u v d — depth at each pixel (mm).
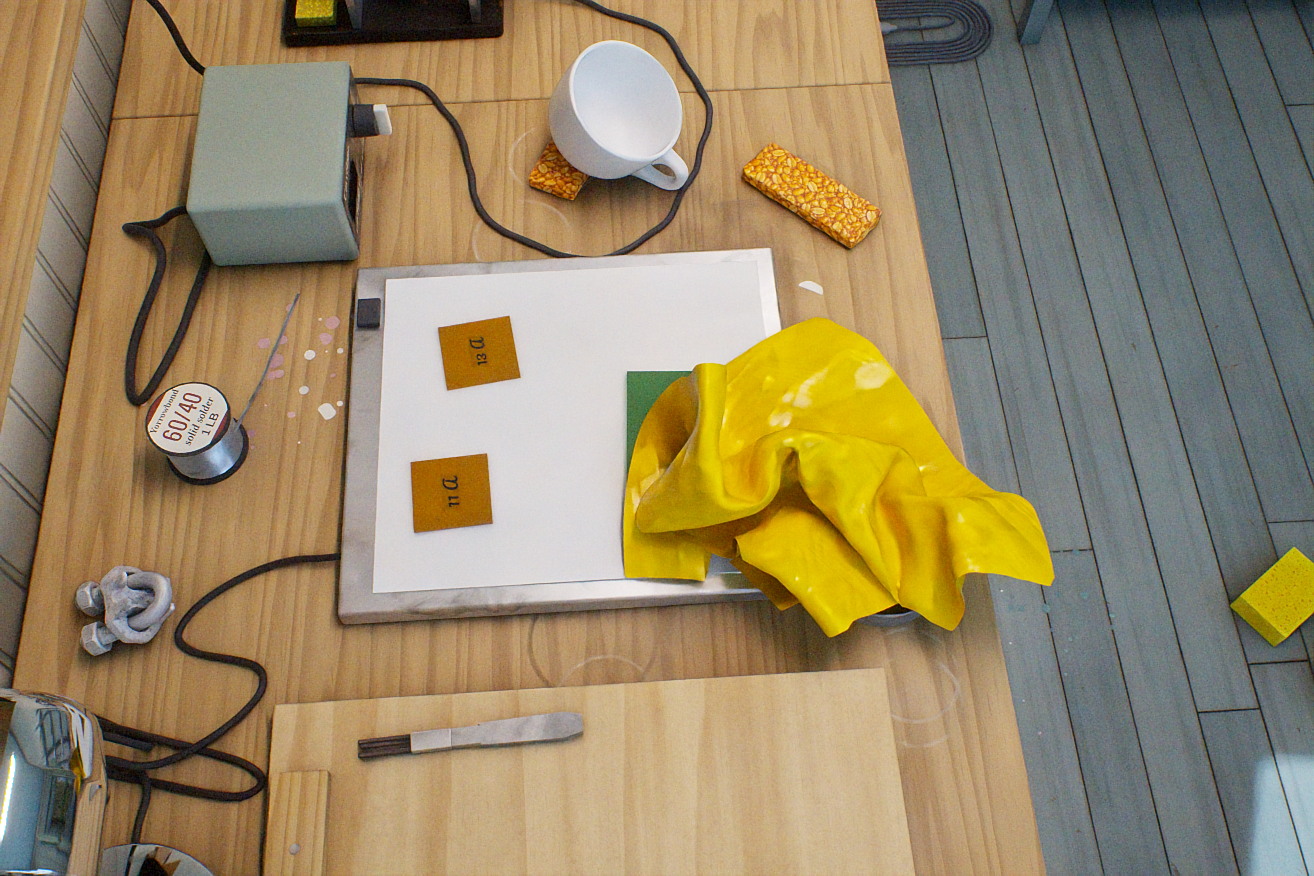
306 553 953
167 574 945
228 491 976
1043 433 1978
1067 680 1795
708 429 845
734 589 919
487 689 905
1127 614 1841
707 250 1082
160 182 1115
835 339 1005
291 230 1026
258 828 860
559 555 929
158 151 1131
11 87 610
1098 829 1701
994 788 873
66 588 940
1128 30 2372
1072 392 2012
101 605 921
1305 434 1978
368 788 855
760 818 846
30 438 1013
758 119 1149
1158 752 1749
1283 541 1894
